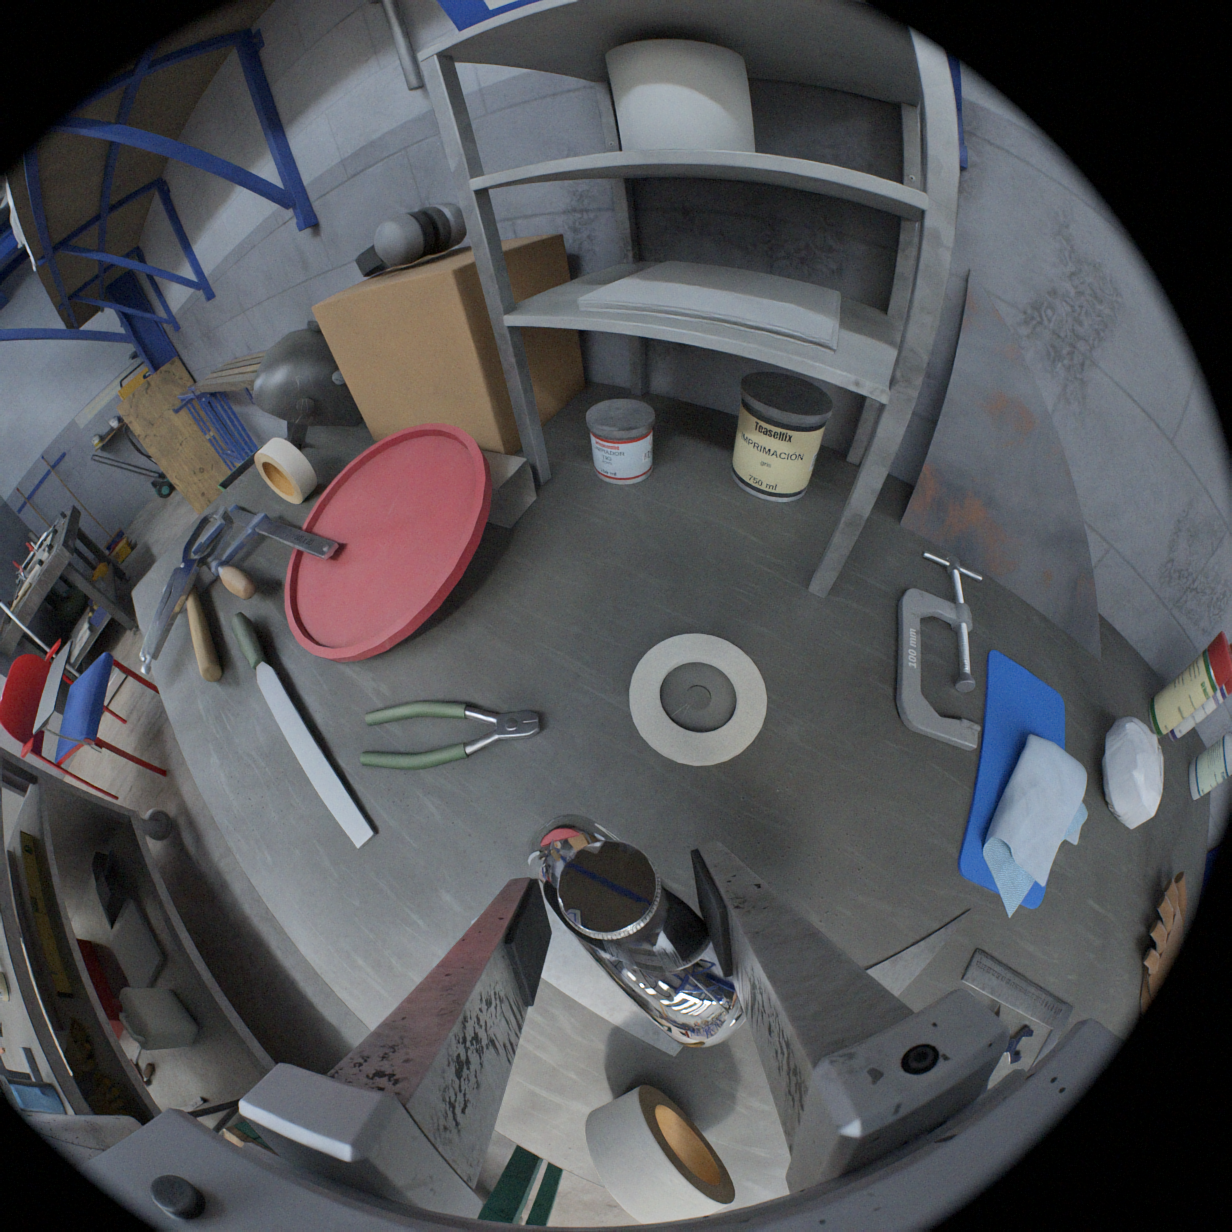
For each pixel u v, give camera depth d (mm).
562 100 244
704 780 299
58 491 2290
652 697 331
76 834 849
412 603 381
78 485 2490
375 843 311
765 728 310
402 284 365
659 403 585
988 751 238
